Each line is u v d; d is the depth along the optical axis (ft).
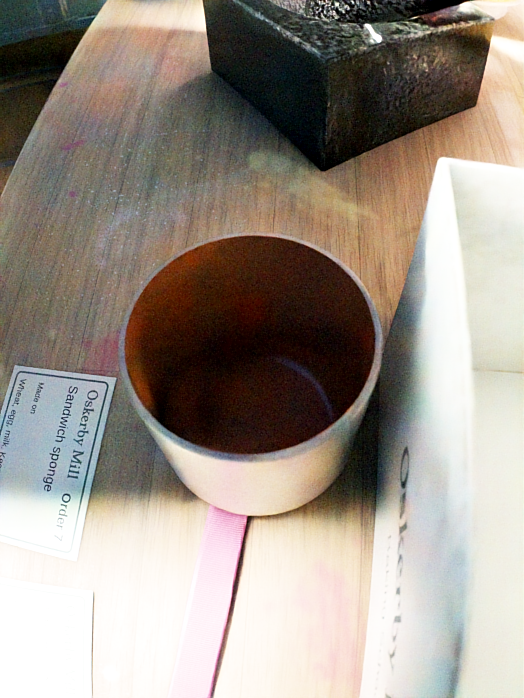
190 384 0.803
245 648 0.650
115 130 1.083
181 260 0.605
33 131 1.111
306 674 0.629
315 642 0.648
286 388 0.803
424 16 0.829
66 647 0.650
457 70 0.934
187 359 0.777
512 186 0.457
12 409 0.812
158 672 0.637
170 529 0.726
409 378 0.559
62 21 5.330
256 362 0.824
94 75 1.190
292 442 0.765
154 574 0.699
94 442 0.782
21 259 0.945
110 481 0.759
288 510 0.685
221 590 0.681
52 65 5.960
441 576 0.350
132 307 0.568
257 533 0.718
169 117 1.088
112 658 0.647
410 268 0.589
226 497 0.617
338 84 0.819
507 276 0.581
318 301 0.676
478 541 0.682
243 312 0.750
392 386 0.671
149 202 0.981
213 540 0.711
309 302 0.691
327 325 0.706
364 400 0.510
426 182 0.971
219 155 1.025
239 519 0.722
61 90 1.175
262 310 0.747
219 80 1.138
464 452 0.339
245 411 0.789
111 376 0.831
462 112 1.062
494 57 1.171
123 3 1.376
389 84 0.878
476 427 0.753
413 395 0.530
